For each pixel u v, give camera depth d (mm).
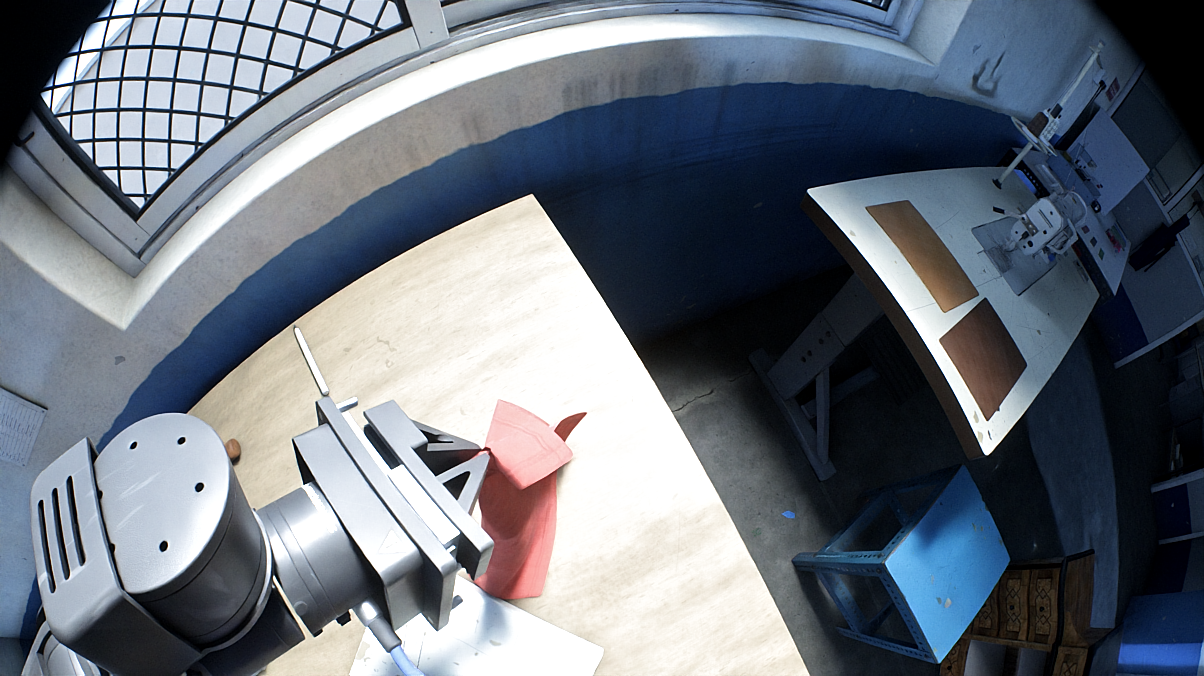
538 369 429
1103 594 1036
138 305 273
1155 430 1257
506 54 334
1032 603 666
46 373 167
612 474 404
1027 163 717
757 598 375
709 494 399
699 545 388
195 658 71
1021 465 1222
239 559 82
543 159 491
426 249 470
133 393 352
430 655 345
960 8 228
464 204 503
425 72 333
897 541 733
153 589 51
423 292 455
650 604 376
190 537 63
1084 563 568
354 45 258
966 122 633
